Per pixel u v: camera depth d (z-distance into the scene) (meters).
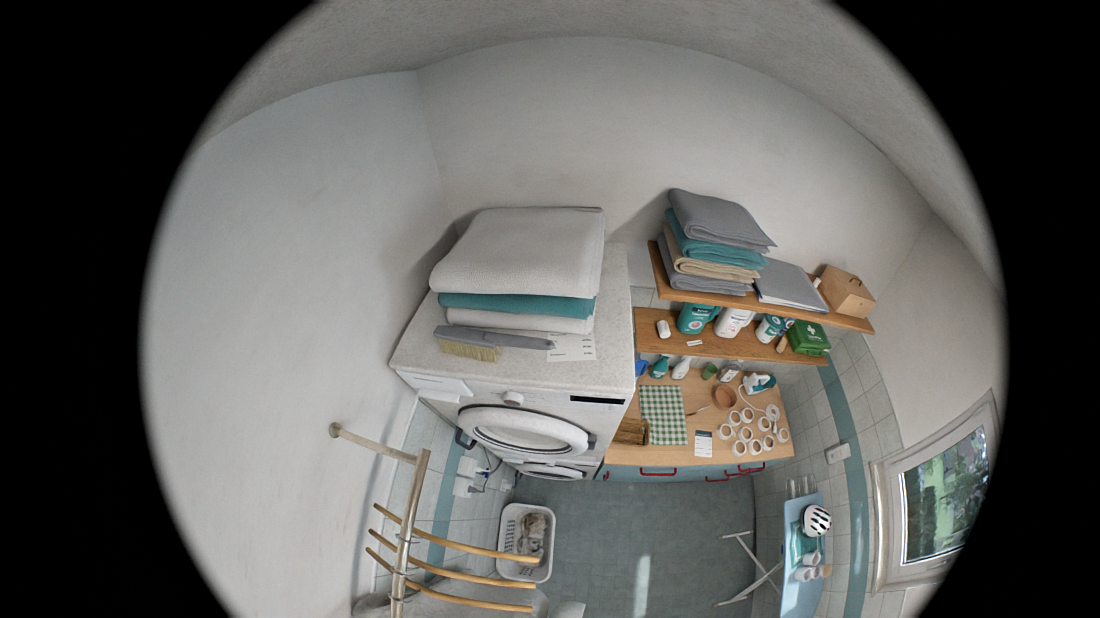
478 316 0.559
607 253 0.765
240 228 0.126
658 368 1.343
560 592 1.373
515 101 0.480
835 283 0.631
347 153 0.300
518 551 1.548
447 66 0.359
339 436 0.402
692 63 0.329
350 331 0.444
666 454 1.176
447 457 0.901
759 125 0.419
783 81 0.261
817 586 0.581
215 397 0.110
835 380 1.083
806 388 1.365
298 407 0.298
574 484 1.903
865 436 0.757
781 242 0.718
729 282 0.633
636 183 0.672
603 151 0.600
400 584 0.234
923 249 0.337
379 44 0.117
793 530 0.857
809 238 0.662
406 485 0.627
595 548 1.591
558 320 0.543
